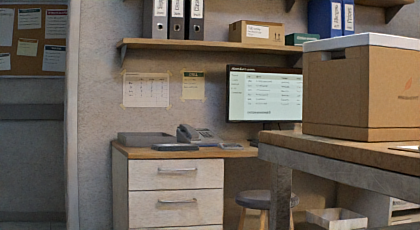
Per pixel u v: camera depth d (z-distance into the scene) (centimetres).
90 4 275.9
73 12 272.2
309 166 103.7
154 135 284.3
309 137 108.2
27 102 383.1
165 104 291.0
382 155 79.8
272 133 122.4
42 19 382.2
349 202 305.0
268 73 289.8
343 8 288.8
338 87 104.5
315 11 303.6
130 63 284.3
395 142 96.7
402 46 97.7
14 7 375.0
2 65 374.7
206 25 295.9
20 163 383.5
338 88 104.5
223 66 300.0
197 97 296.2
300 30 313.4
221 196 236.5
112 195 284.6
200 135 275.9
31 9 379.1
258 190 278.1
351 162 89.3
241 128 305.0
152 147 239.7
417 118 100.0
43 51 383.9
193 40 263.1
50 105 386.9
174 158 230.6
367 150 84.0
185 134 274.2
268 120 291.2
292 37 286.4
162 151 231.5
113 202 279.0
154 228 228.0
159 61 289.0
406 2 304.7
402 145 90.0
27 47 379.9
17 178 383.1
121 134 262.6
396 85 97.5
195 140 266.6
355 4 324.6
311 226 290.9
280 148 117.5
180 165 230.2
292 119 296.6
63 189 394.4
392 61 96.9
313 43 113.3
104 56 279.8
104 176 282.9
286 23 310.5
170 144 239.6
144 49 286.2
